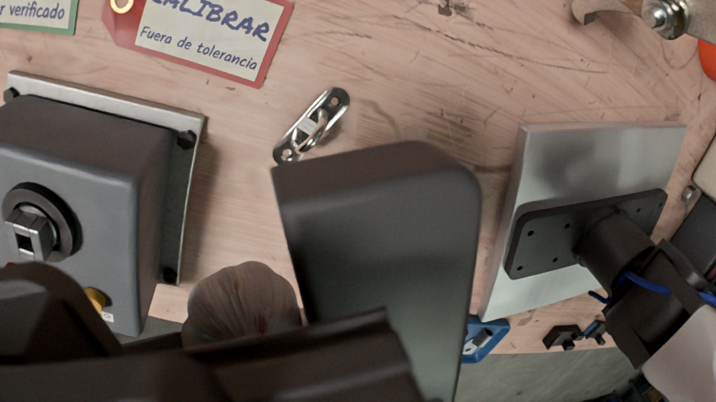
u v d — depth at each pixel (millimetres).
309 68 205
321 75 209
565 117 254
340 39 199
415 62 214
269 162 234
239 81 200
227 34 183
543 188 269
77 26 157
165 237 241
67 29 155
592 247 278
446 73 221
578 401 3480
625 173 280
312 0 183
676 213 363
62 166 133
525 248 289
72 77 172
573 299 404
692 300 165
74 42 162
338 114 222
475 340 383
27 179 130
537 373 2534
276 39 191
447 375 52
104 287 174
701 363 143
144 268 189
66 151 138
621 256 248
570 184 273
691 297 167
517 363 2315
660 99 260
